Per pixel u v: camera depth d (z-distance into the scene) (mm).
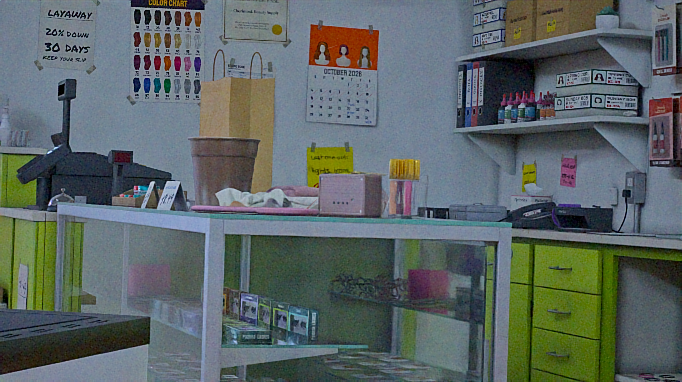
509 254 2721
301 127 6318
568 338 4982
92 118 6048
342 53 6371
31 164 4866
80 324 1484
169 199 3088
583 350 4881
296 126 6311
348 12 6381
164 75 6134
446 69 6519
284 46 6294
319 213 2953
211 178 3371
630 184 5407
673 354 4860
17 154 5061
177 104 6155
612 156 5640
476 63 6271
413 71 6472
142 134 6111
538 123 5685
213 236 2552
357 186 2863
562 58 6055
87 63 6039
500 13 6105
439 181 6511
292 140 6306
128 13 6091
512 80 6236
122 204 3533
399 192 2831
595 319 4812
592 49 5797
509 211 6261
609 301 4771
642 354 4825
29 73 5971
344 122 6368
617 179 5598
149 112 6119
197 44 6176
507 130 6117
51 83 5997
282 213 2754
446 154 6521
